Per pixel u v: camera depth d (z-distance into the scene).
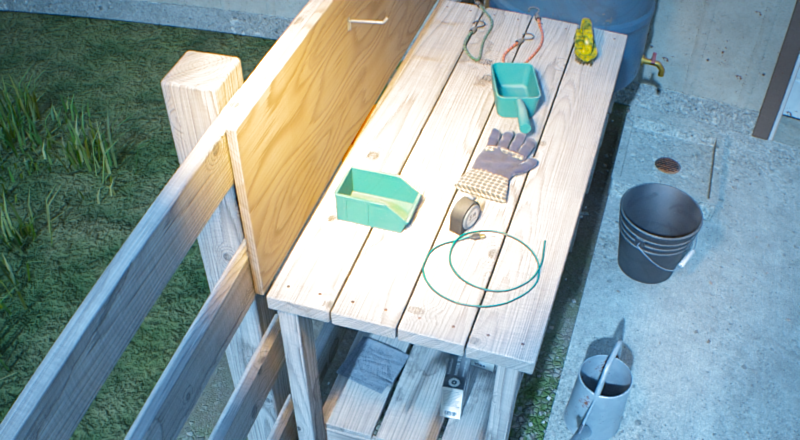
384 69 2.117
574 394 2.477
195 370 1.603
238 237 1.722
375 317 1.732
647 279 2.878
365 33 1.898
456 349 1.708
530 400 2.642
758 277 2.923
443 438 2.227
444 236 1.856
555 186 1.945
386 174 1.860
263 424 2.315
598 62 2.233
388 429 2.244
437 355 2.375
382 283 1.783
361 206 1.832
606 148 3.308
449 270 1.800
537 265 1.802
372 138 2.046
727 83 3.226
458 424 2.250
